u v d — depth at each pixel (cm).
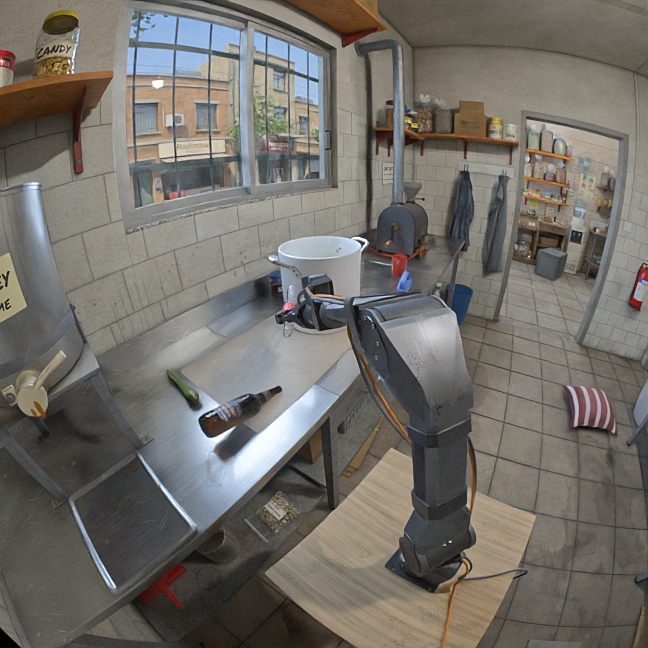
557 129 340.9
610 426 113.8
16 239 23.3
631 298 159.5
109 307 66.5
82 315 58.7
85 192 51.7
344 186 160.9
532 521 30.9
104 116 48.0
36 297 28.6
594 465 101.0
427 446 20.7
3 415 21.5
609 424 114.6
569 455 114.2
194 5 53.6
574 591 42.4
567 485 97.0
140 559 25.4
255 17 75.3
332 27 107.5
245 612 58.3
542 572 59.3
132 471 42.1
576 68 121.2
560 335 232.3
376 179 193.9
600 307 190.5
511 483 109.7
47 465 34.7
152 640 26.2
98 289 62.3
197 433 55.7
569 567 55.1
